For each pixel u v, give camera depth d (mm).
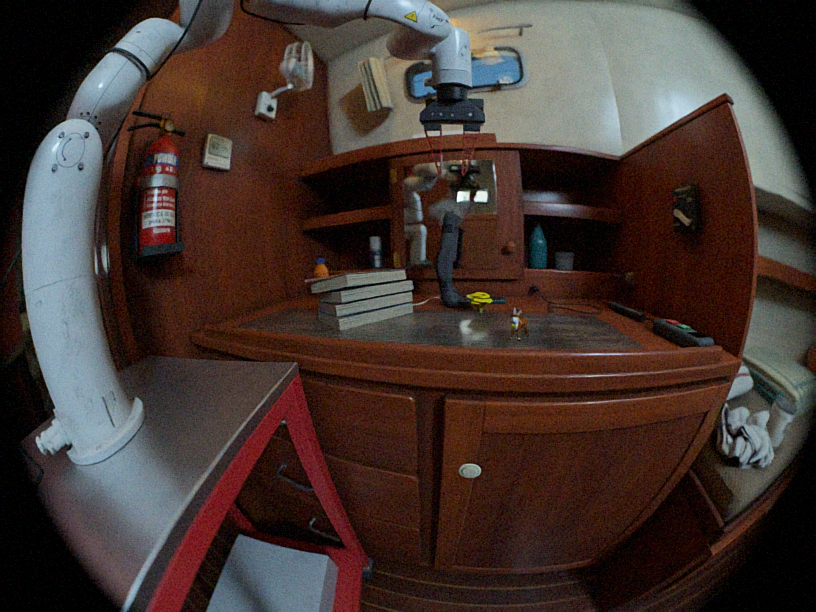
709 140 122
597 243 721
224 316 516
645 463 218
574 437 242
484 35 444
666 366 188
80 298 67
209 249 454
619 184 507
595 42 285
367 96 634
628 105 361
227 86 341
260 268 637
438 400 288
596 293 614
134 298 268
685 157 208
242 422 165
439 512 331
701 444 172
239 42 283
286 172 683
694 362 171
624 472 232
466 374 255
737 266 141
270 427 207
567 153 524
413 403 277
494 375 247
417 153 640
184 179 339
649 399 198
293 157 699
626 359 204
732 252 149
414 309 558
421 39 206
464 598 366
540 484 272
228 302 528
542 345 308
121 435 87
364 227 922
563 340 318
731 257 154
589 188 715
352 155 681
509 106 565
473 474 282
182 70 188
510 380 243
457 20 436
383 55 613
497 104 578
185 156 320
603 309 490
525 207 614
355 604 271
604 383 214
